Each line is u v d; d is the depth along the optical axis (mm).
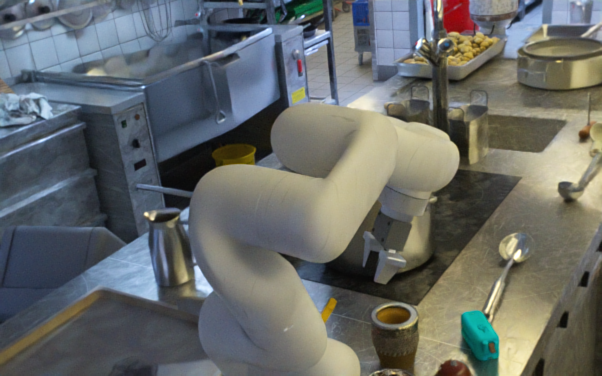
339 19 9183
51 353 1600
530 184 2075
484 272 1676
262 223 745
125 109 3442
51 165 3350
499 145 2665
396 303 1407
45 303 1748
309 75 6945
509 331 1470
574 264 1673
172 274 1742
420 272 1699
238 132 4869
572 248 1737
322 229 719
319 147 808
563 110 2594
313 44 5244
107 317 1704
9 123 3190
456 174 2184
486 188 2076
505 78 3058
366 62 7165
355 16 6937
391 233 1147
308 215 718
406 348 1355
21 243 2350
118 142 3413
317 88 6523
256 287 787
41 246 2329
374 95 2986
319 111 824
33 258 2323
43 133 3308
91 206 3574
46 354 1599
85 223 3549
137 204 3571
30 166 3259
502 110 2661
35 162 3277
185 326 1636
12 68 3938
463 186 2103
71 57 4241
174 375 1483
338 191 734
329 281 1702
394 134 819
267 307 794
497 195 2028
